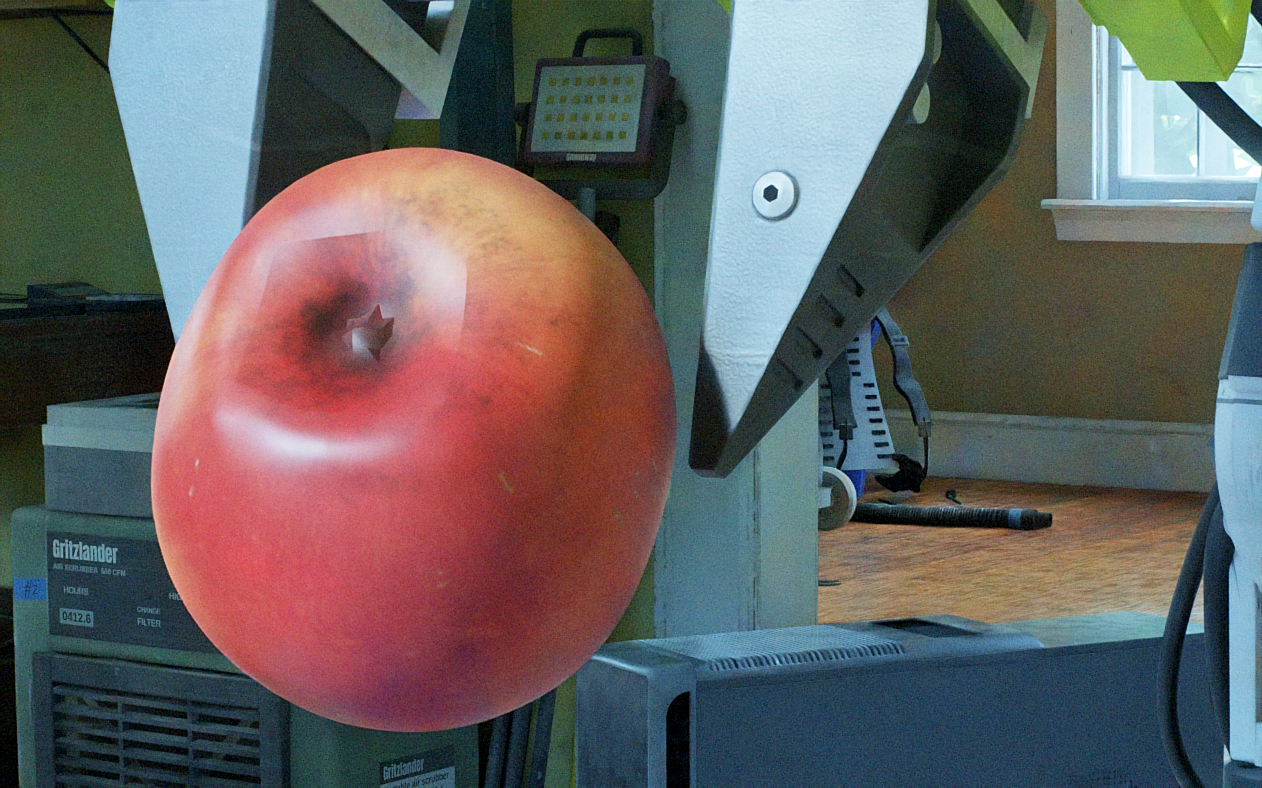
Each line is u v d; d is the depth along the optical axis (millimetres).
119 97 426
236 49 418
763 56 382
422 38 456
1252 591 590
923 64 374
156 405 3495
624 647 2856
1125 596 6643
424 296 364
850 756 2843
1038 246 8853
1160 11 393
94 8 3789
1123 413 8748
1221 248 8556
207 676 3355
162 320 3788
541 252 365
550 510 358
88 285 3891
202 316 372
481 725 3724
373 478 351
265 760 3319
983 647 2902
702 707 2769
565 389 359
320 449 353
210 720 3409
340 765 3308
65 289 3837
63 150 4022
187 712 3379
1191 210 8533
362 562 354
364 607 357
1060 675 2943
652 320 379
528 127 3509
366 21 436
